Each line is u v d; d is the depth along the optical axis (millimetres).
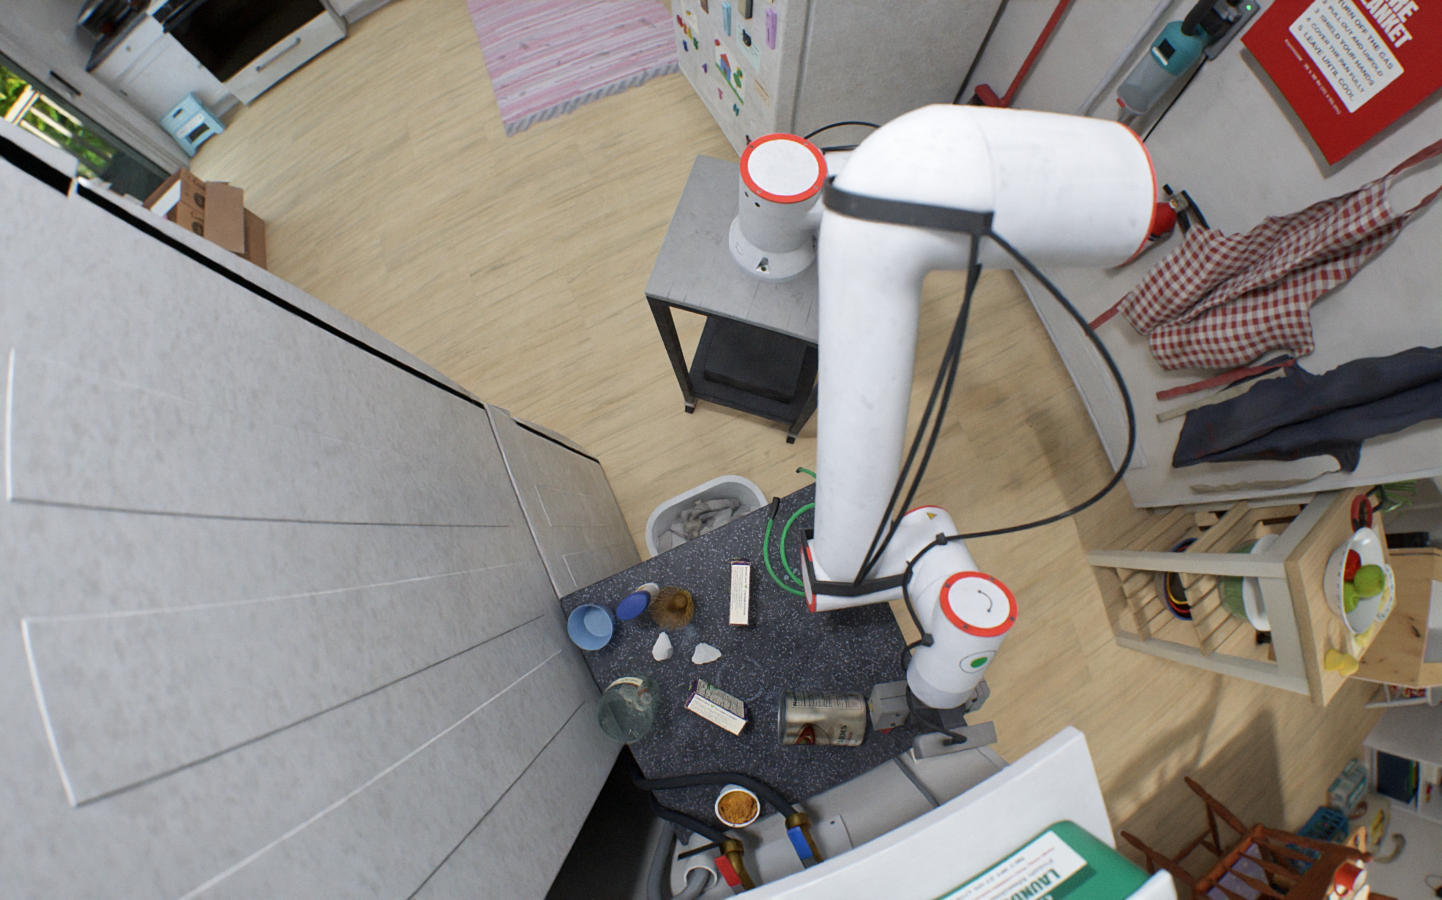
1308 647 713
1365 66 364
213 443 274
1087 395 1678
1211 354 1009
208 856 143
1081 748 295
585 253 1852
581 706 698
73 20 1082
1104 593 1587
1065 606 1589
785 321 845
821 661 757
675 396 1754
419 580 471
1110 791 1454
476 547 629
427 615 457
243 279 353
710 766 735
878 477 438
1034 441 1686
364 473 454
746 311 850
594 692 770
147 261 242
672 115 1944
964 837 289
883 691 553
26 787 76
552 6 2095
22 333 136
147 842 117
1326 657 680
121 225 218
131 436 204
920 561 531
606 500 1538
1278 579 810
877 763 725
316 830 216
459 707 433
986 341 1749
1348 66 395
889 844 295
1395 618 848
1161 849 1380
